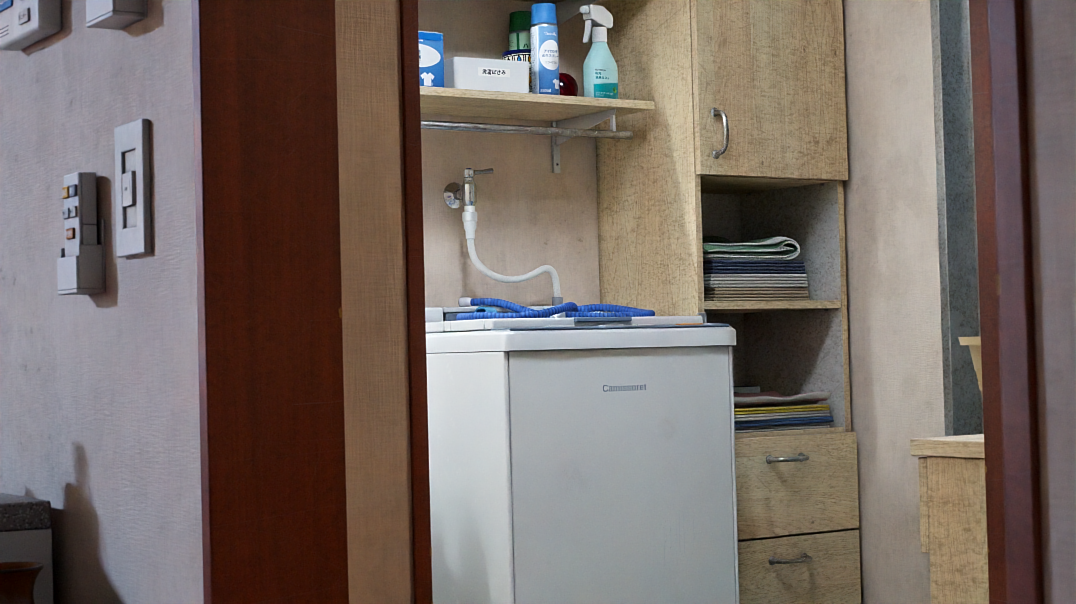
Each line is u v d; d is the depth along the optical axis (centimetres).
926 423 417.4
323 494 157.4
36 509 180.2
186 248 156.3
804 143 428.1
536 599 356.5
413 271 169.3
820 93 431.5
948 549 269.0
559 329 361.5
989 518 226.9
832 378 437.8
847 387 435.1
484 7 428.7
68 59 181.1
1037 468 78.4
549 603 358.2
